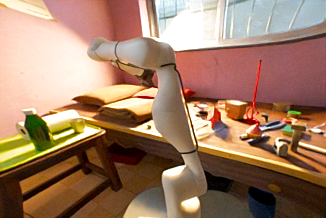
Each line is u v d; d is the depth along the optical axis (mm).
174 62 464
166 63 463
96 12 1637
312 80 1155
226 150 705
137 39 426
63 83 1476
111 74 1867
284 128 836
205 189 429
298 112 1010
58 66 1427
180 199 404
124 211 981
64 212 887
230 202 694
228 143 760
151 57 419
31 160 716
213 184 1129
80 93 1612
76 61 1537
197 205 471
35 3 1319
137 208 687
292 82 1205
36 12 1318
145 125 1003
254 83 1325
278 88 1258
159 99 438
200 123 992
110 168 1033
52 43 1380
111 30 1785
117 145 1532
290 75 1195
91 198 974
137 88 1641
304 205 641
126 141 1068
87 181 1227
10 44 1229
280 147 641
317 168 599
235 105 996
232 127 920
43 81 1360
